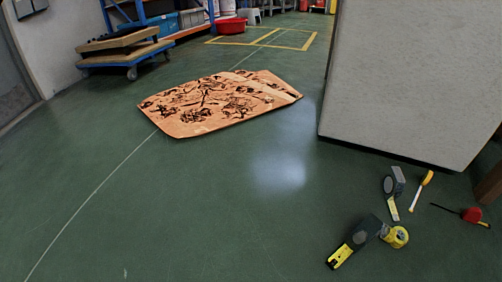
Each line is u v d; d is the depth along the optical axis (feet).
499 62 0.733
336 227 1.295
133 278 1.015
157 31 3.583
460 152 1.298
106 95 3.011
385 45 1.090
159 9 5.628
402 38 1.009
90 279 0.956
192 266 1.110
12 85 2.580
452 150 1.327
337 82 1.412
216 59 4.010
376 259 1.097
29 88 3.010
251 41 5.240
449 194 1.408
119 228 1.267
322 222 1.330
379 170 1.670
